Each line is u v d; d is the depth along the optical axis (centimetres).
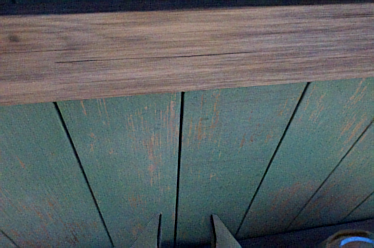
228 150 38.1
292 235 66.9
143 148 34.6
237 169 42.2
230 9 20.6
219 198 48.5
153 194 43.5
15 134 29.3
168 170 39.2
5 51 20.1
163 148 35.3
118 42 21.0
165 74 23.9
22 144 30.6
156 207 47.0
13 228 44.2
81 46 20.8
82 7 19.6
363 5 22.2
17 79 21.9
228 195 48.2
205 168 40.5
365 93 33.9
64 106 27.6
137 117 30.4
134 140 33.2
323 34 23.6
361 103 35.2
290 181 48.1
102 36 20.4
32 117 28.0
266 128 35.8
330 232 67.8
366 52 25.9
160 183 41.4
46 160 33.3
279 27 22.4
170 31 21.1
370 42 25.1
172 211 49.1
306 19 22.2
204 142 35.9
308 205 57.9
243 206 52.7
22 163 33.0
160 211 48.3
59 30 19.6
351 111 36.1
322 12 22.0
